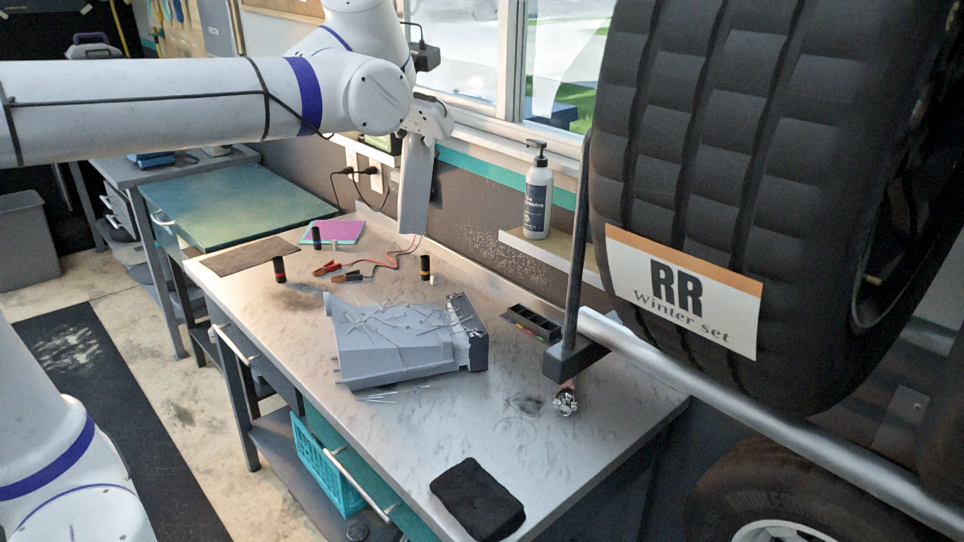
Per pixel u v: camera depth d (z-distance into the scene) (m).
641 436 1.161
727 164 0.372
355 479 1.180
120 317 3.073
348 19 0.855
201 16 2.600
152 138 0.619
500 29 1.410
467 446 1.129
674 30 0.379
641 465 1.293
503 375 1.320
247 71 0.668
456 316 1.370
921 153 0.604
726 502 1.011
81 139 0.576
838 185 0.338
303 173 2.406
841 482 0.864
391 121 0.786
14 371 0.741
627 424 1.189
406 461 1.093
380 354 1.240
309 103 0.711
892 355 0.951
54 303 3.181
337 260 1.795
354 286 1.658
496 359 1.372
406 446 1.126
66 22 3.262
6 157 0.549
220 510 2.031
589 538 1.729
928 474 0.417
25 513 0.783
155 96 0.589
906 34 0.307
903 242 0.672
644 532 1.472
